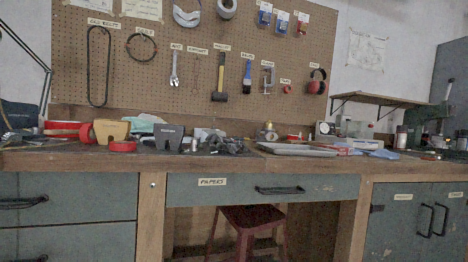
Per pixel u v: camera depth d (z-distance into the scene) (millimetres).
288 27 1091
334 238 782
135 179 425
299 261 1003
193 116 1015
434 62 1527
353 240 630
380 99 1183
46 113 864
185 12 933
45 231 388
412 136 1283
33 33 824
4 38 799
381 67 1375
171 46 931
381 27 1344
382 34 1352
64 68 823
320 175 566
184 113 980
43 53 840
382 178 642
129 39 841
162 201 446
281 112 1133
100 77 862
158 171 413
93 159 377
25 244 381
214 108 1020
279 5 1063
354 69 1315
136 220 440
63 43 813
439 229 754
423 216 718
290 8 1083
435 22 1485
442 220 753
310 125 1199
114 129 484
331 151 618
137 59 846
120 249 431
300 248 1002
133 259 441
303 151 560
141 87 913
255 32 1040
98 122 468
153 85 926
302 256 981
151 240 448
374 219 647
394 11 1361
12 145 379
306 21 1056
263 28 1051
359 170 573
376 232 656
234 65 1027
